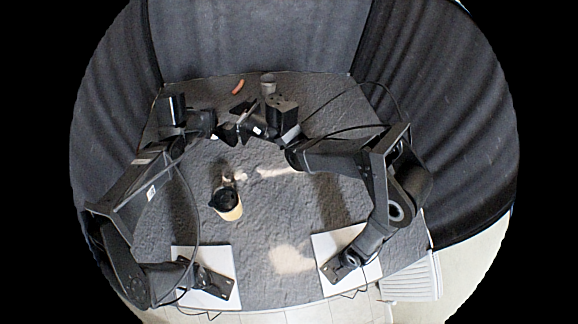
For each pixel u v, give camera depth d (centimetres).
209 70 89.8
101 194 34.8
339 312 106.2
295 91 92.6
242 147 70.8
